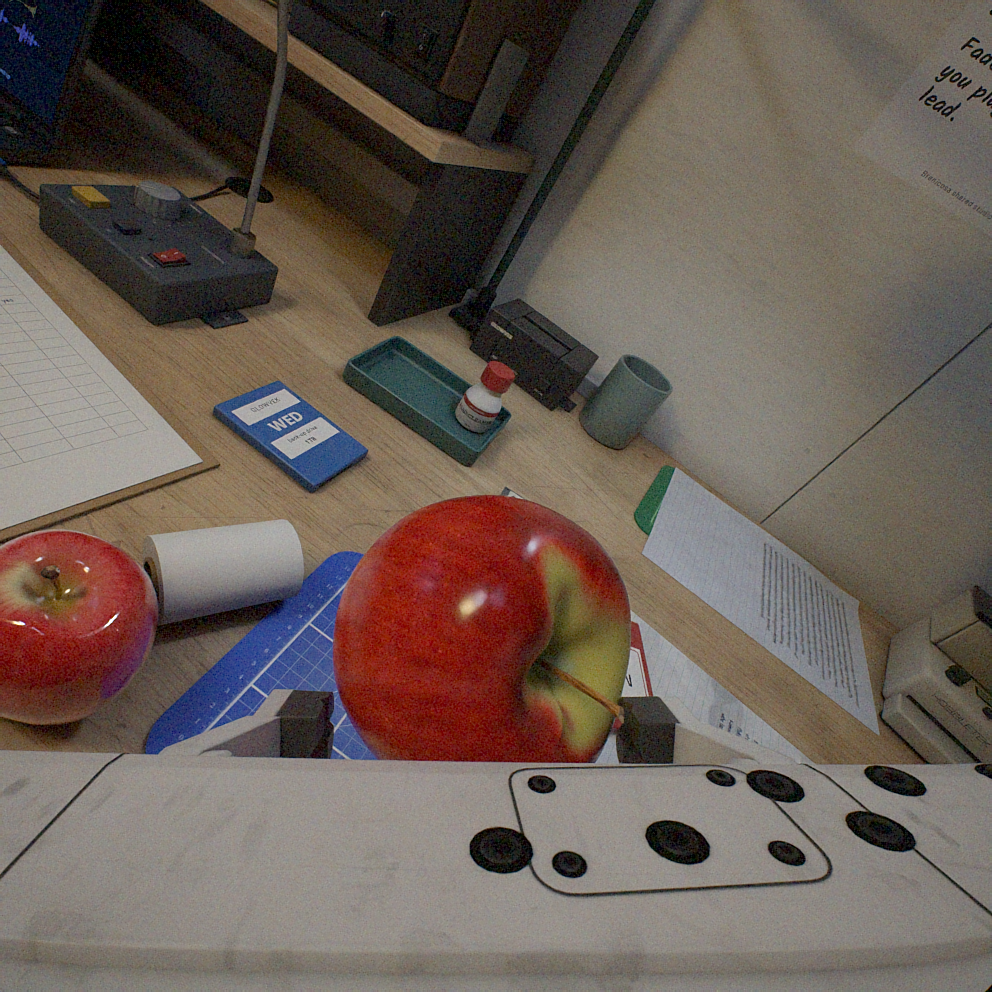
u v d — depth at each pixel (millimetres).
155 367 430
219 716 277
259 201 722
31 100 546
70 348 398
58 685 207
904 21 496
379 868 69
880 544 681
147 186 495
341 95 518
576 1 565
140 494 347
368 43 501
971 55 480
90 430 357
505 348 674
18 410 343
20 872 65
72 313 424
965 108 497
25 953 57
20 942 57
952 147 511
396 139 755
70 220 456
